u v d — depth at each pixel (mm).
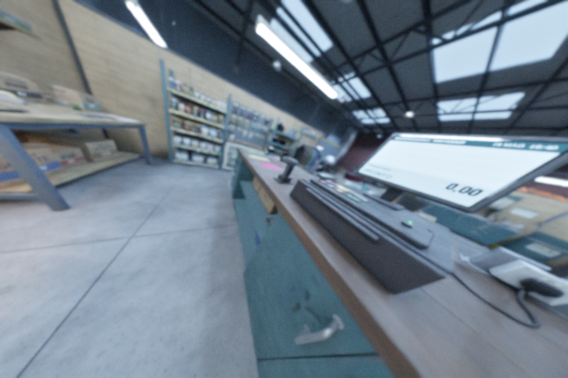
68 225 781
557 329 231
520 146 269
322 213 326
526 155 261
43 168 884
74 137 1196
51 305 493
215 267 807
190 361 470
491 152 295
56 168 956
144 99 1799
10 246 615
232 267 840
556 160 237
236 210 1319
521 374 145
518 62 3466
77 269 610
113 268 653
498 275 324
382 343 146
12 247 614
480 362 144
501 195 269
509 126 5742
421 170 380
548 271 289
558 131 4943
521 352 169
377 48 4063
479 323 193
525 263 307
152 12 4636
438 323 173
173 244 866
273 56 6243
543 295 270
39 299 498
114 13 4366
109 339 462
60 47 1267
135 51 1520
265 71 7122
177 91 1656
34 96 906
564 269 275
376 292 190
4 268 545
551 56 3109
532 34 2881
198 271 757
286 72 7043
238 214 1265
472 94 4844
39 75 1149
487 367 141
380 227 228
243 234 1031
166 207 1176
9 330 423
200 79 1900
